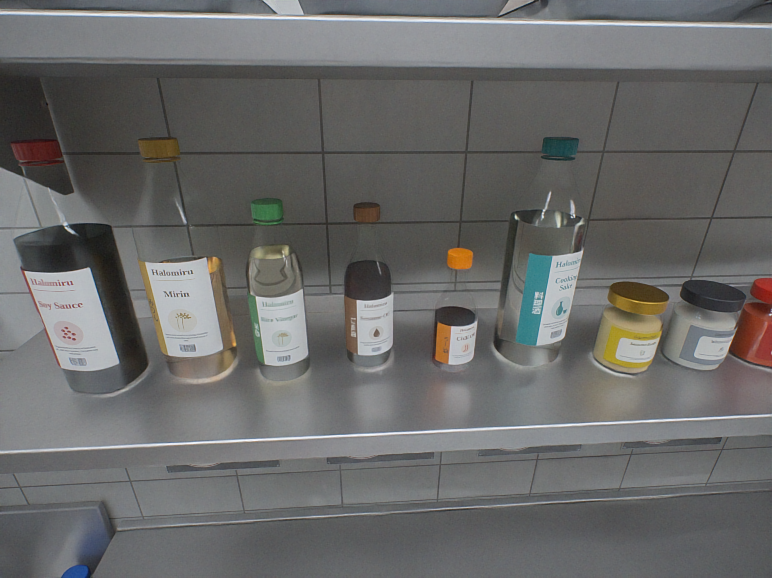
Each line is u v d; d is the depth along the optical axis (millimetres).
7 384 498
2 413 453
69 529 818
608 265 684
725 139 611
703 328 503
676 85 575
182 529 822
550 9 329
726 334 500
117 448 412
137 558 770
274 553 780
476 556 777
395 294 661
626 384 505
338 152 580
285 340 476
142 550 784
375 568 757
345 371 525
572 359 552
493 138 587
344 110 558
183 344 480
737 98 588
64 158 558
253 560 768
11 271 618
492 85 558
